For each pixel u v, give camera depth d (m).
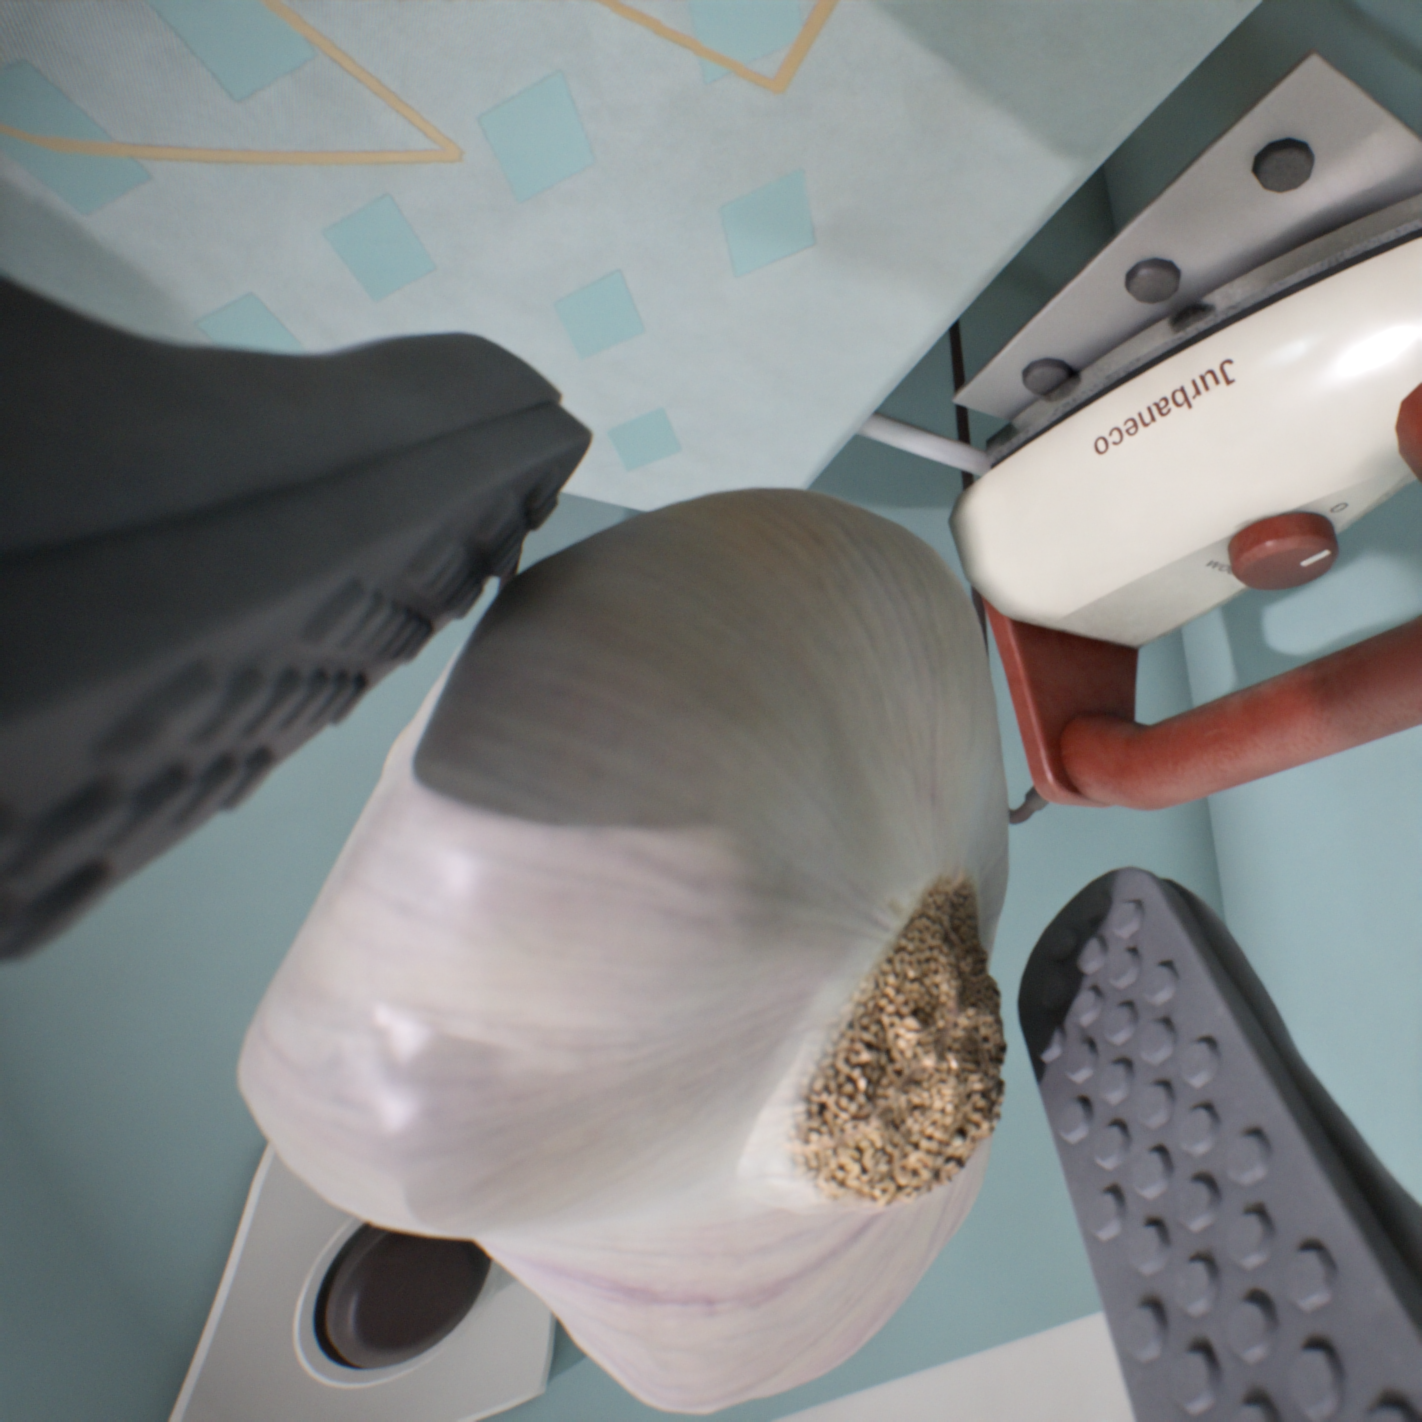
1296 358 0.277
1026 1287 0.366
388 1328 0.222
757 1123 0.053
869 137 0.219
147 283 0.221
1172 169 0.697
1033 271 0.652
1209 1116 0.055
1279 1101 0.053
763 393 0.300
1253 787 0.529
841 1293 0.060
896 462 0.509
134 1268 0.224
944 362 0.562
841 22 0.190
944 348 0.566
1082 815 0.492
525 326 0.256
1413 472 0.271
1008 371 0.326
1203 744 0.299
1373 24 0.559
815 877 0.051
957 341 0.500
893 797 0.059
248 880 0.265
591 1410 0.264
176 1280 0.227
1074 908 0.082
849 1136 0.056
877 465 0.500
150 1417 0.219
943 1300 0.344
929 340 0.290
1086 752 0.336
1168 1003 0.066
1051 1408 0.350
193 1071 0.242
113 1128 0.230
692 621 0.050
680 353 0.277
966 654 0.067
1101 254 0.282
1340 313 0.270
